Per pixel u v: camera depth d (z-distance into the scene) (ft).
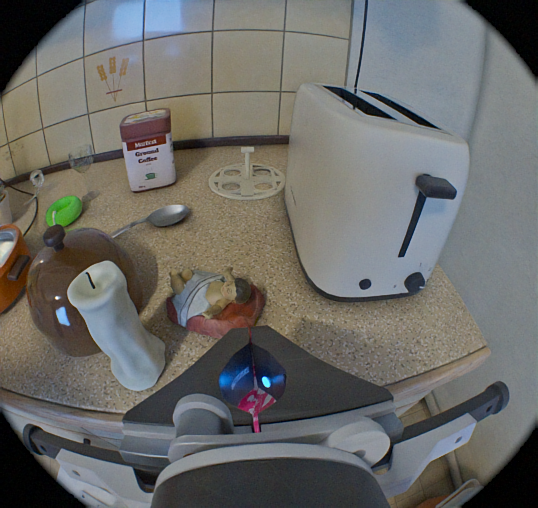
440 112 2.140
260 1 1.377
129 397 0.695
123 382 0.701
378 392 0.261
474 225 2.507
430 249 0.870
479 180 2.332
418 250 0.863
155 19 1.319
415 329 0.935
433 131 0.716
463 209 2.658
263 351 0.402
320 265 0.951
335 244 0.863
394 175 0.690
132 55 1.467
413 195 0.729
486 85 1.833
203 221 1.355
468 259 2.643
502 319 2.090
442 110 2.126
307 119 0.925
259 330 0.469
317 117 0.821
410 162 0.671
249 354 0.424
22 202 1.509
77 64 1.353
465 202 2.610
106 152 1.907
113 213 1.390
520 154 1.684
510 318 1.976
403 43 1.678
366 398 0.255
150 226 1.312
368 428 0.164
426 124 0.840
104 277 0.583
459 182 0.719
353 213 0.776
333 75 1.849
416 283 0.914
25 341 0.744
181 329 0.904
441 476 2.292
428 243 0.849
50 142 1.690
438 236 0.838
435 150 0.661
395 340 0.902
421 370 0.807
